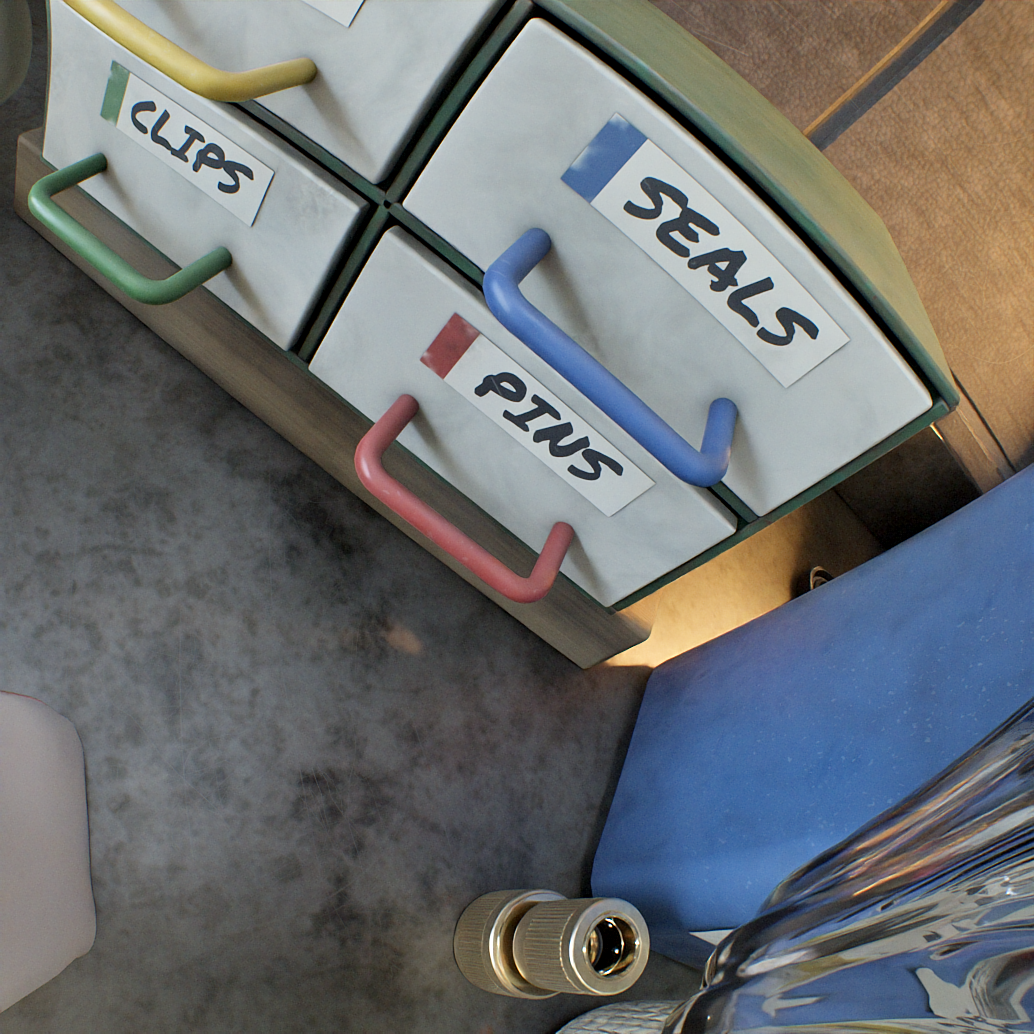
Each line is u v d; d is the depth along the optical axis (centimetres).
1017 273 34.0
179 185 16.6
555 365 12.8
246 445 22.7
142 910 14.1
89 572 17.6
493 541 23.1
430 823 20.0
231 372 22.2
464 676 23.4
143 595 18.3
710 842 17.7
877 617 18.0
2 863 9.5
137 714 16.7
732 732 20.4
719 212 12.6
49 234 20.7
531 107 12.5
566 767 23.9
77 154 16.8
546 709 24.6
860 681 17.0
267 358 21.2
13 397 18.2
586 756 24.6
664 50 14.0
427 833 19.8
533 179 13.6
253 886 16.1
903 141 32.3
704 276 13.7
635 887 19.3
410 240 16.1
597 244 14.1
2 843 9.6
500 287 12.4
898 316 12.9
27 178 19.1
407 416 18.7
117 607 17.7
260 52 13.1
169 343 22.4
